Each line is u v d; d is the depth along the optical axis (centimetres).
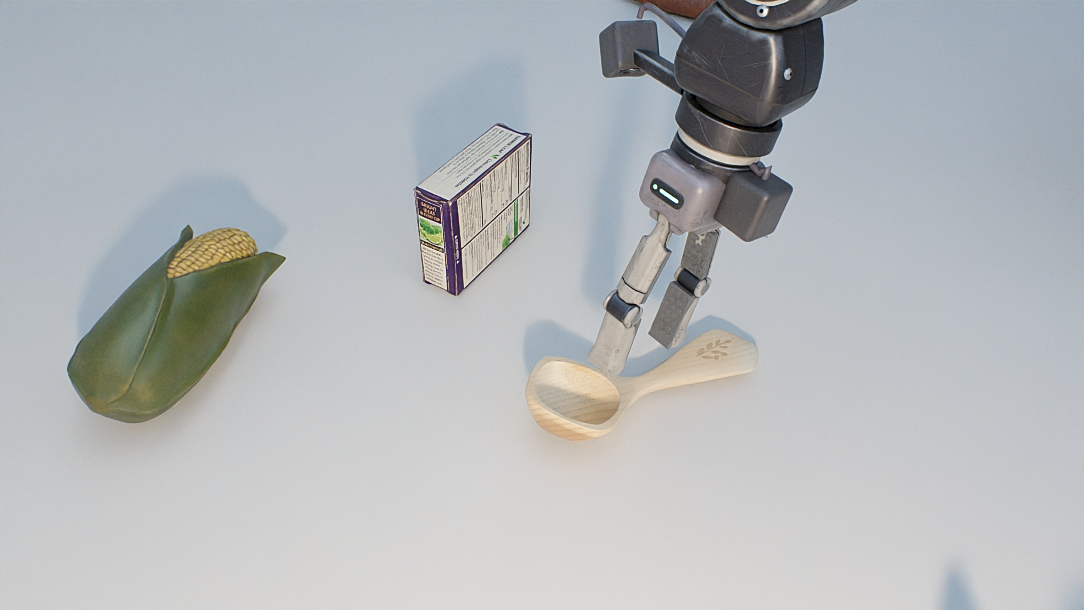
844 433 50.6
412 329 55.7
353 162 68.1
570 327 56.1
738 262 60.8
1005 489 48.1
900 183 67.5
